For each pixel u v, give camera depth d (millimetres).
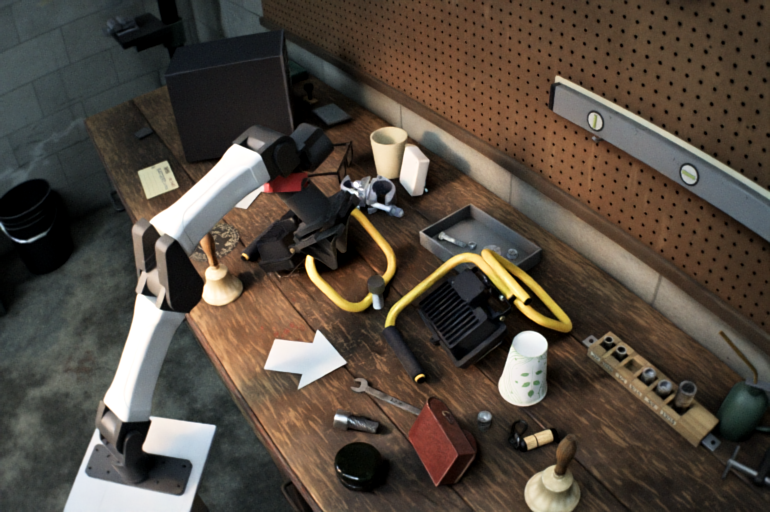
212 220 895
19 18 2259
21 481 1844
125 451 892
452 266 1113
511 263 1151
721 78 780
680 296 1061
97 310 2482
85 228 2925
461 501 870
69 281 2631
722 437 901
